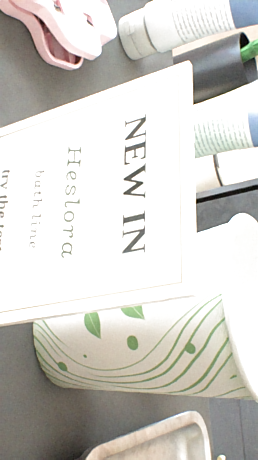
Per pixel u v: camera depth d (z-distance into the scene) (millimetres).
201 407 452
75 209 222
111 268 204
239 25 406
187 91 213
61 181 230
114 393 349
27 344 288
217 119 401
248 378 234
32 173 240
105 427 334
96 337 270
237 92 405
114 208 212
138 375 265
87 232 215
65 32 330
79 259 213
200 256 250
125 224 207
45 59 343
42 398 291
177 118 211
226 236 245
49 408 294
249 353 294
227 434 1588
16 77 319
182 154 204
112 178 217
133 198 209
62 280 213
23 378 281
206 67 2042
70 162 231
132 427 360
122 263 202
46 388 295
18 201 239
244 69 2179
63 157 234
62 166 233
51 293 214
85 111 236
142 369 261
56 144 239
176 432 393
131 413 361
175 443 394
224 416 1600
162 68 503
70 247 217
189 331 242
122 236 206
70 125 238
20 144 250
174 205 199
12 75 316
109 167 220
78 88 374
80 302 206
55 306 211
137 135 218
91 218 216
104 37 383
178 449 396
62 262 216
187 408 430
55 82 352
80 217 219
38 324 292
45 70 344
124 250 204
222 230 257
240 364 231
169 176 204
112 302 199
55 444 293
